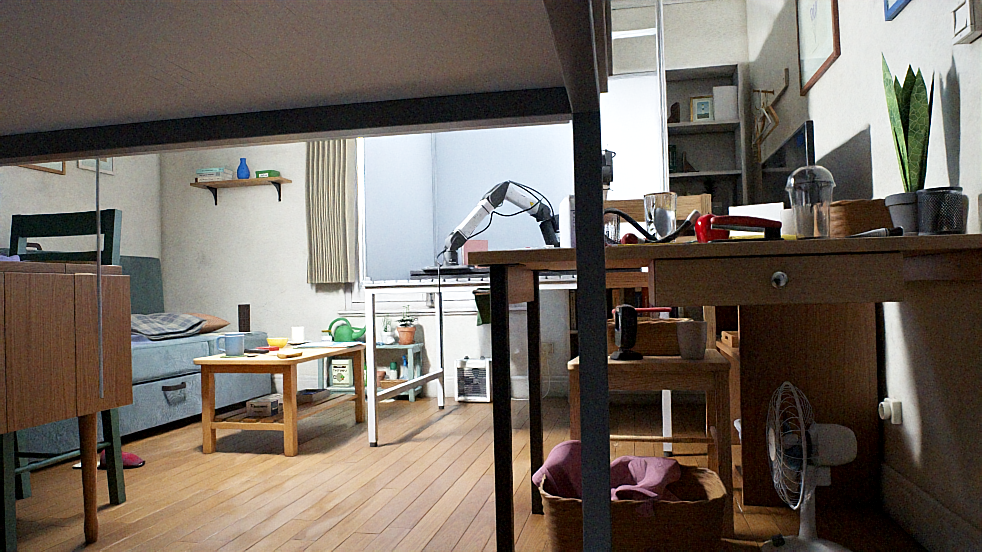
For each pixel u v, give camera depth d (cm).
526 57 69.2
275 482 237.7
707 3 396.6
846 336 194.4
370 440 290.6
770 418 198.5
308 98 81.6
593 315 78.5
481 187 380.9
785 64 300.6
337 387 424.8
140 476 248.0
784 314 198.0
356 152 440.1
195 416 373.7
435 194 385.3
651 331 196.7
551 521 151.7
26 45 61.1
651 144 358.6
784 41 300.6
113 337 179.9
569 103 79.3
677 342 195.7
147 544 178.4
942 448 154.8
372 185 305.2
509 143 377.2
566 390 409.7
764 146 355.1
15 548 173.5
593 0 55.7
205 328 404.3
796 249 133.1
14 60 64.7
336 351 311.9
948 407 151.4
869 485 192.6
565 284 271.1
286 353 278.0
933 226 133.4
